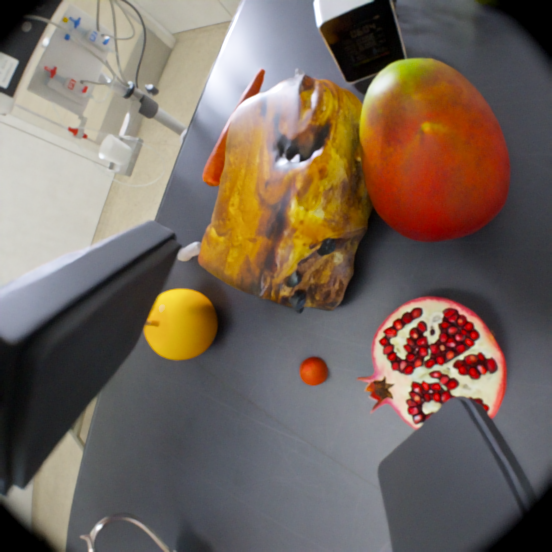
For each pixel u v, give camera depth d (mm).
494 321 237
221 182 310
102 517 459
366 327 291
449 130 164
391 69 174
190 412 389
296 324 330
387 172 195
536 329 220
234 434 350
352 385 290
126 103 2022
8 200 1651
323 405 301
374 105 185
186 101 1920
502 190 178
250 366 352
